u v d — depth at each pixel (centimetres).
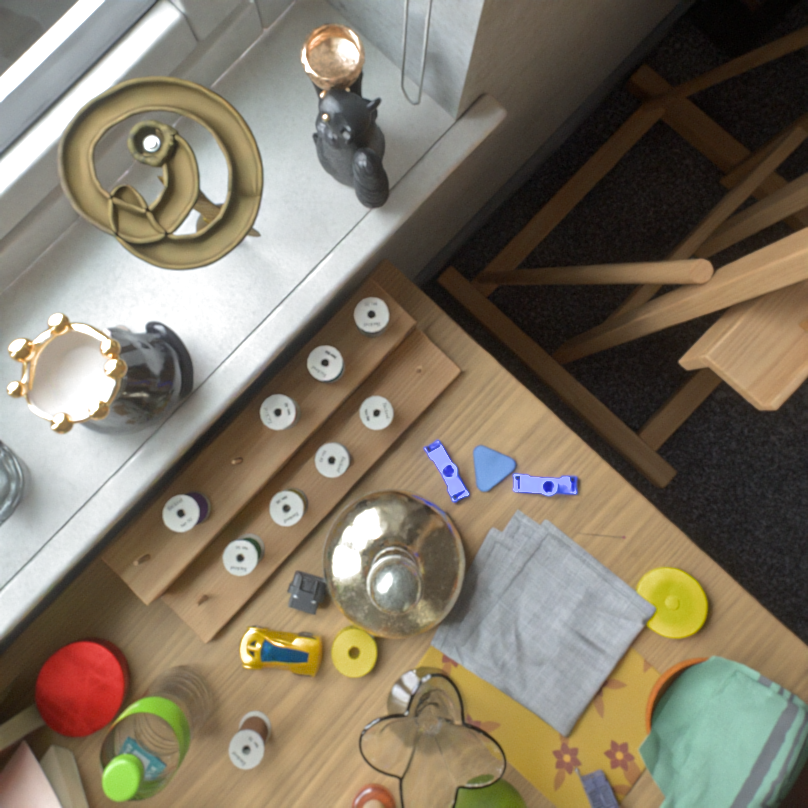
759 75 173.0
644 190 171.2
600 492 91.9
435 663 90.2
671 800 82.8
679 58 173.7
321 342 88.4
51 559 76.9
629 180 171.5
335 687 90.3
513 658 89.7
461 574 86.5
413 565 75.6
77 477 77.6
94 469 77.7
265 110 81.2
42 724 89.7
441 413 93.3
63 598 92.1
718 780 83.4
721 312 167.7
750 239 169.4
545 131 148.4
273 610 91.4
